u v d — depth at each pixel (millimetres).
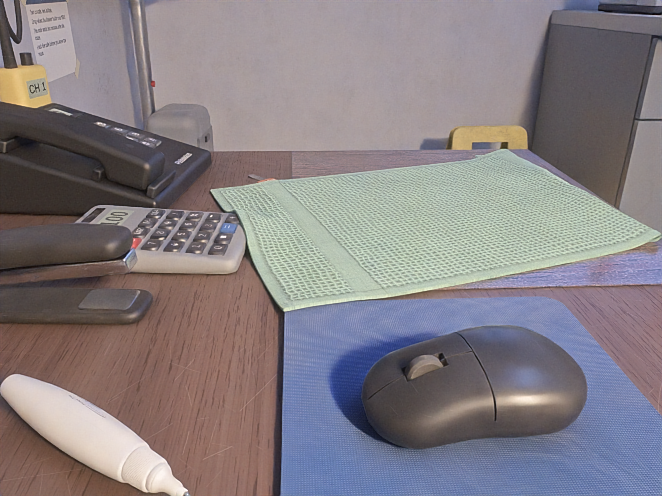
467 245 476
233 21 1571
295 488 241
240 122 1685
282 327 364
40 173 521
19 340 347
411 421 252
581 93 1455
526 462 255
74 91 1150
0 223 521
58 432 250
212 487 246
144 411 290
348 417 281
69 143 515
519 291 411
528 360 266
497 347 272
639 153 1247
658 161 1258
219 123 1682
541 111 1692
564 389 259
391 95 1682
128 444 243
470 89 1690
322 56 1624
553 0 1604
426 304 385
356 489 240
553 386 258
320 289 402
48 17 1033
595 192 1396
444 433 251
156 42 1580
